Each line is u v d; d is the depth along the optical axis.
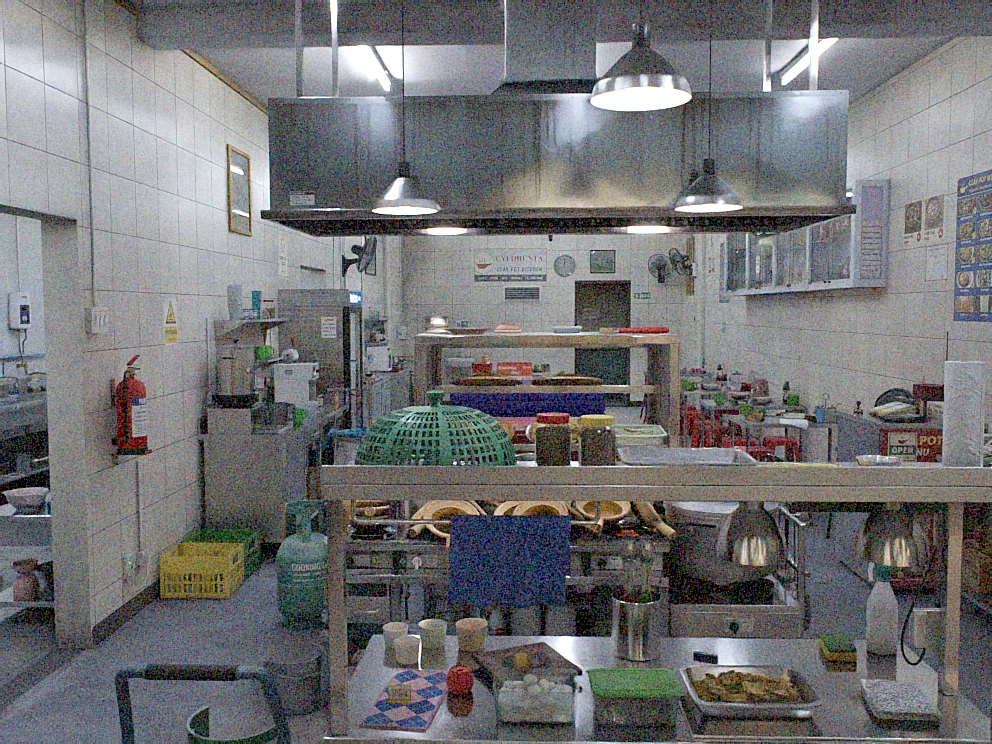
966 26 4.839
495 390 4.499
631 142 3.269
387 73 6.322
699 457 1.861
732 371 11.608
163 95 5.340
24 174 3.858
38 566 5.057
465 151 3.295
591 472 1.659
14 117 3.784
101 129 4.560
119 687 1.781
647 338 4.178
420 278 15.507
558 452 1.775
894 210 6.493
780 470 1.645
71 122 4.259
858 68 6.274
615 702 1.790
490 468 1.666
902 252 6.358
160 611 4.996
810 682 1.937
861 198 6.584
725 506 3.668
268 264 7.508
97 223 4.515
